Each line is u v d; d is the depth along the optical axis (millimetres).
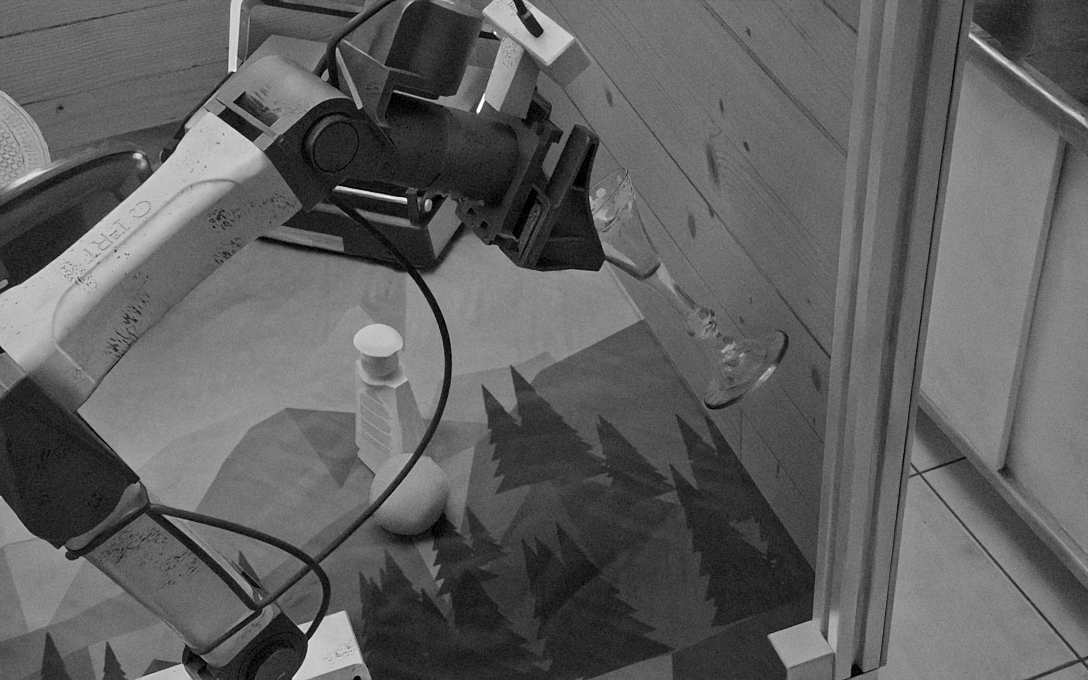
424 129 977
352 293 1641
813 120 1072
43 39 1797
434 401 1506
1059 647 2337
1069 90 1915
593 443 1449
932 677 2309
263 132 916
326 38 1915
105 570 990
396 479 1105
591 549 1351
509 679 1255
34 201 1386
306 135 909
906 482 1103
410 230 1618
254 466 1456
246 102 926
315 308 1626
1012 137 2069
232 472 1452
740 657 1256
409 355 1560
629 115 1446
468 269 1659
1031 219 2084
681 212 1382
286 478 1442
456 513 1394
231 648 1086
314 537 1384
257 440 1482
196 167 904
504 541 1365
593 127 1565
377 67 942
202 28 1853
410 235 1622
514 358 1546
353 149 927
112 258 886
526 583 1328
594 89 1526
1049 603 2398
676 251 1425
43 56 1809
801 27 1050
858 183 944
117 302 890
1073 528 2260
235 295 1651
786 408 1271
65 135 1878
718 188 1279
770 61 1113
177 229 892
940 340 2407
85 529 929
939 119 900
